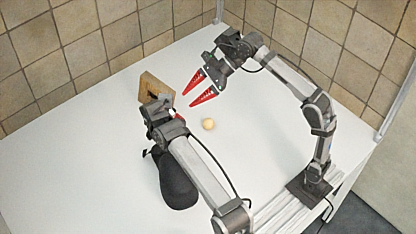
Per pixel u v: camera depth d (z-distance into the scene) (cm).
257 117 164.4
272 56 112.0
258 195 139.9
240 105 168.7
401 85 137.5
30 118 159.9
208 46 194.7
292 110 167.3
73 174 144.2
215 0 197.9
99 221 131.7
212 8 200.4
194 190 130.7
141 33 176.9
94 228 129.8
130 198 138.3
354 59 150.7
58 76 157.8
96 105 167.7
